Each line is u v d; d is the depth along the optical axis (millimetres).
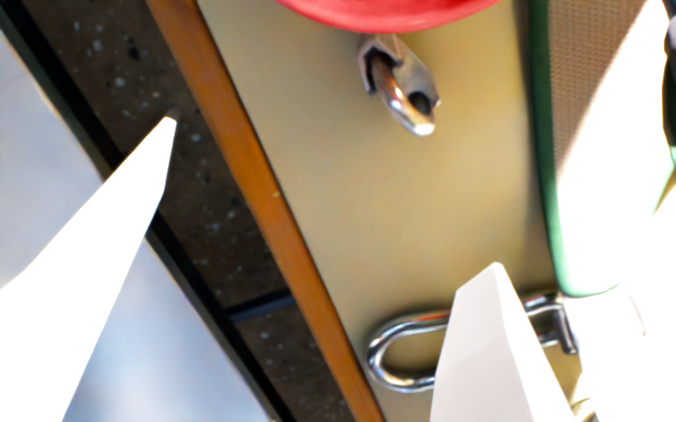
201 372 471
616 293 325
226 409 499
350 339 403
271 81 292
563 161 309
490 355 116
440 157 318
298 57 285
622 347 316
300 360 1635
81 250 84
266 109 301
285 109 301
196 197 1309
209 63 286
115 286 83
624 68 279
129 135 1217
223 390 484
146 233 395
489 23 275
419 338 402
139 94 1164
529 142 313
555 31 269
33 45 336
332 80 292
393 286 374
